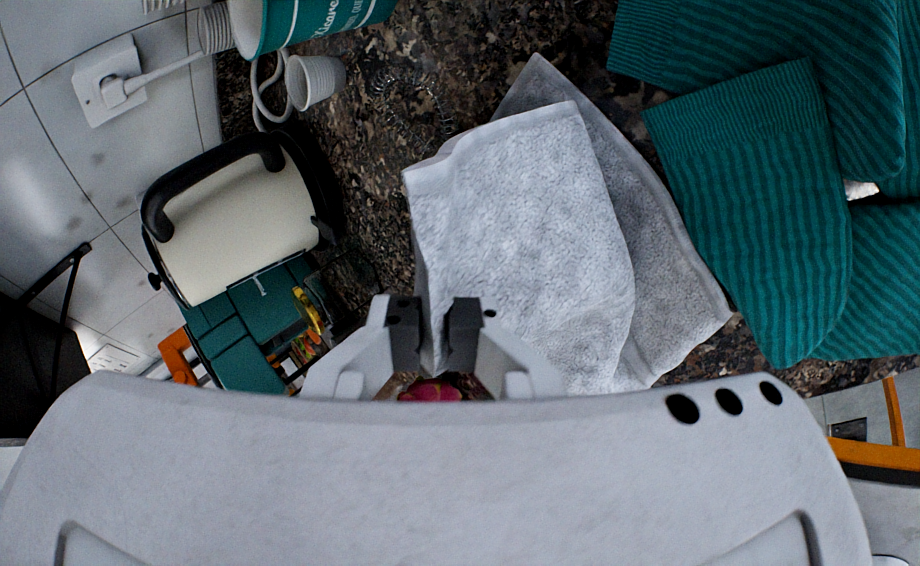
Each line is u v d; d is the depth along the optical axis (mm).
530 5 120
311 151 319
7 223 125
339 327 543
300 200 326
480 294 117
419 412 56
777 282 103
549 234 130
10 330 156
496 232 118
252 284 475
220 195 273
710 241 119
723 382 65
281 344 586
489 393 368
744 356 143
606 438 53
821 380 110
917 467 64
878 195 59
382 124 241
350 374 70
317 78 212
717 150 103
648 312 167
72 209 227
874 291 71
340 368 72
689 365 174
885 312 68
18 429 118
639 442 52
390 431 52
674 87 102
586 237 135
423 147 211
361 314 520
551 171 128
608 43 112
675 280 146
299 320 535
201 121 333
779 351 113
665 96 110
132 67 159
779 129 78
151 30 162
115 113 180
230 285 320
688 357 172
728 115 91
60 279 266
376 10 156
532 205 126
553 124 124
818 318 94
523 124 117
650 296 162
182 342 633
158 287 276
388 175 274
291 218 327
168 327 697
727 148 99
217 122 359
